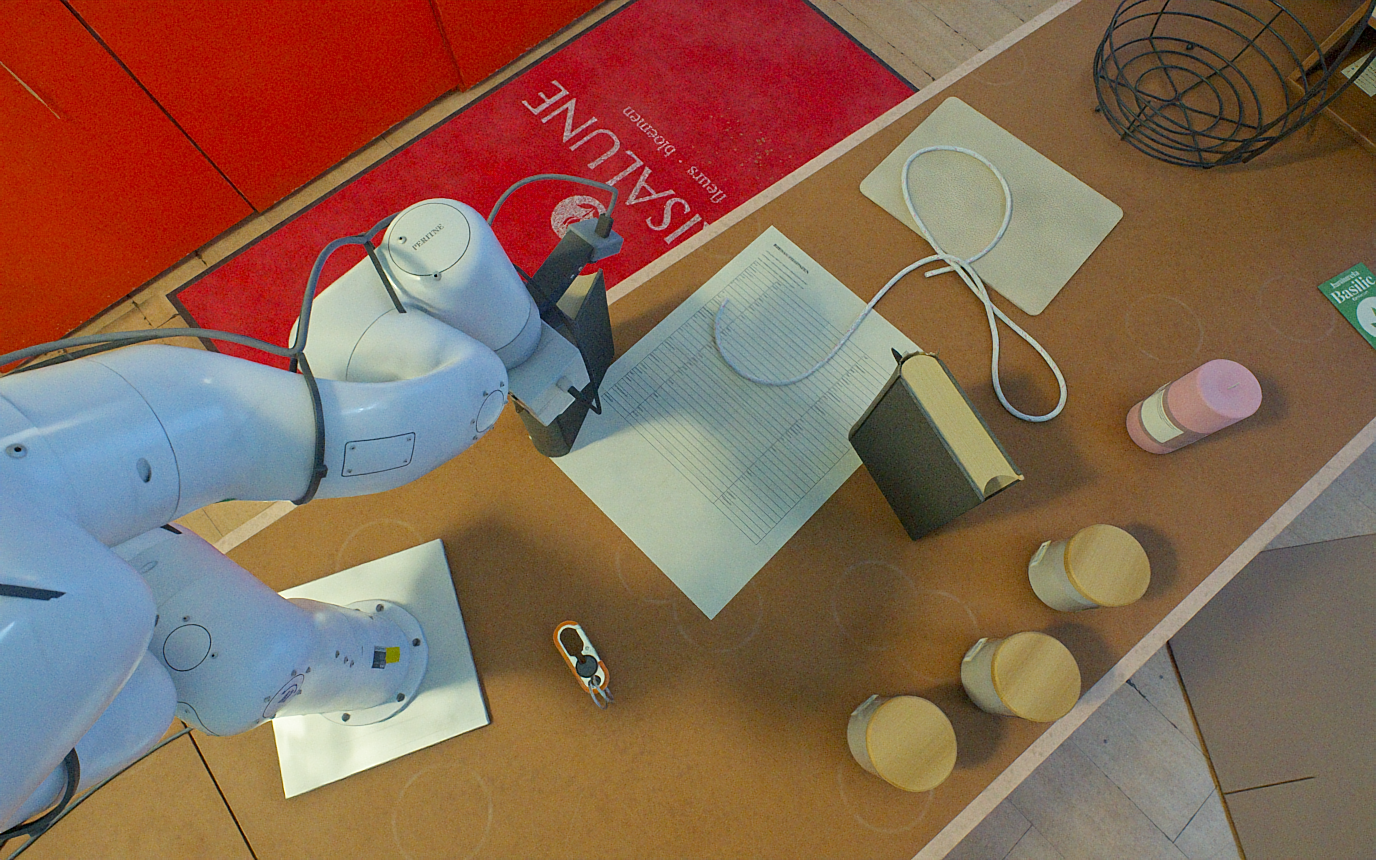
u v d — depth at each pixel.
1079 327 0.950
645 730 0.777
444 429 0.437
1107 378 0.928
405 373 0.452
